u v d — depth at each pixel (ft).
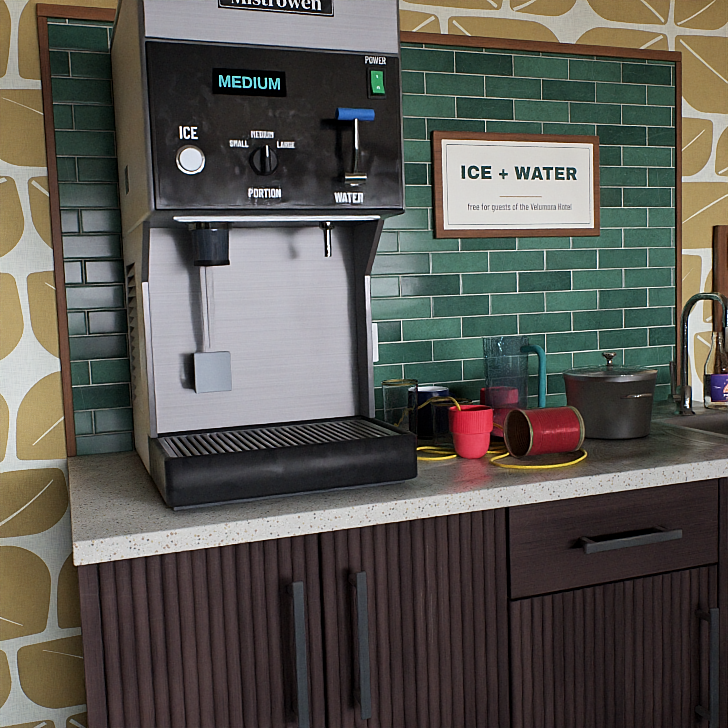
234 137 3.928
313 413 4.950
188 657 3.850
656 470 4.588
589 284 6.790
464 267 6.398
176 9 3.801
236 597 3.915
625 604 4.677
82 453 5.545
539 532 4.446
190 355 4.680
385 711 4.213
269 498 4.181
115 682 3.746
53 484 5.532
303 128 4.037
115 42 4.938
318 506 4.018
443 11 6.227
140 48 3.784
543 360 5.295
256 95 3.944
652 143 6.898
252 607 3.949
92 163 5.436
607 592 4.626
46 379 5.470
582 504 4.526
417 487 4.328
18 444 5.440
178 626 3.828
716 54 7.096
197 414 4.717
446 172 6.235
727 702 4.995
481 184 6.340
